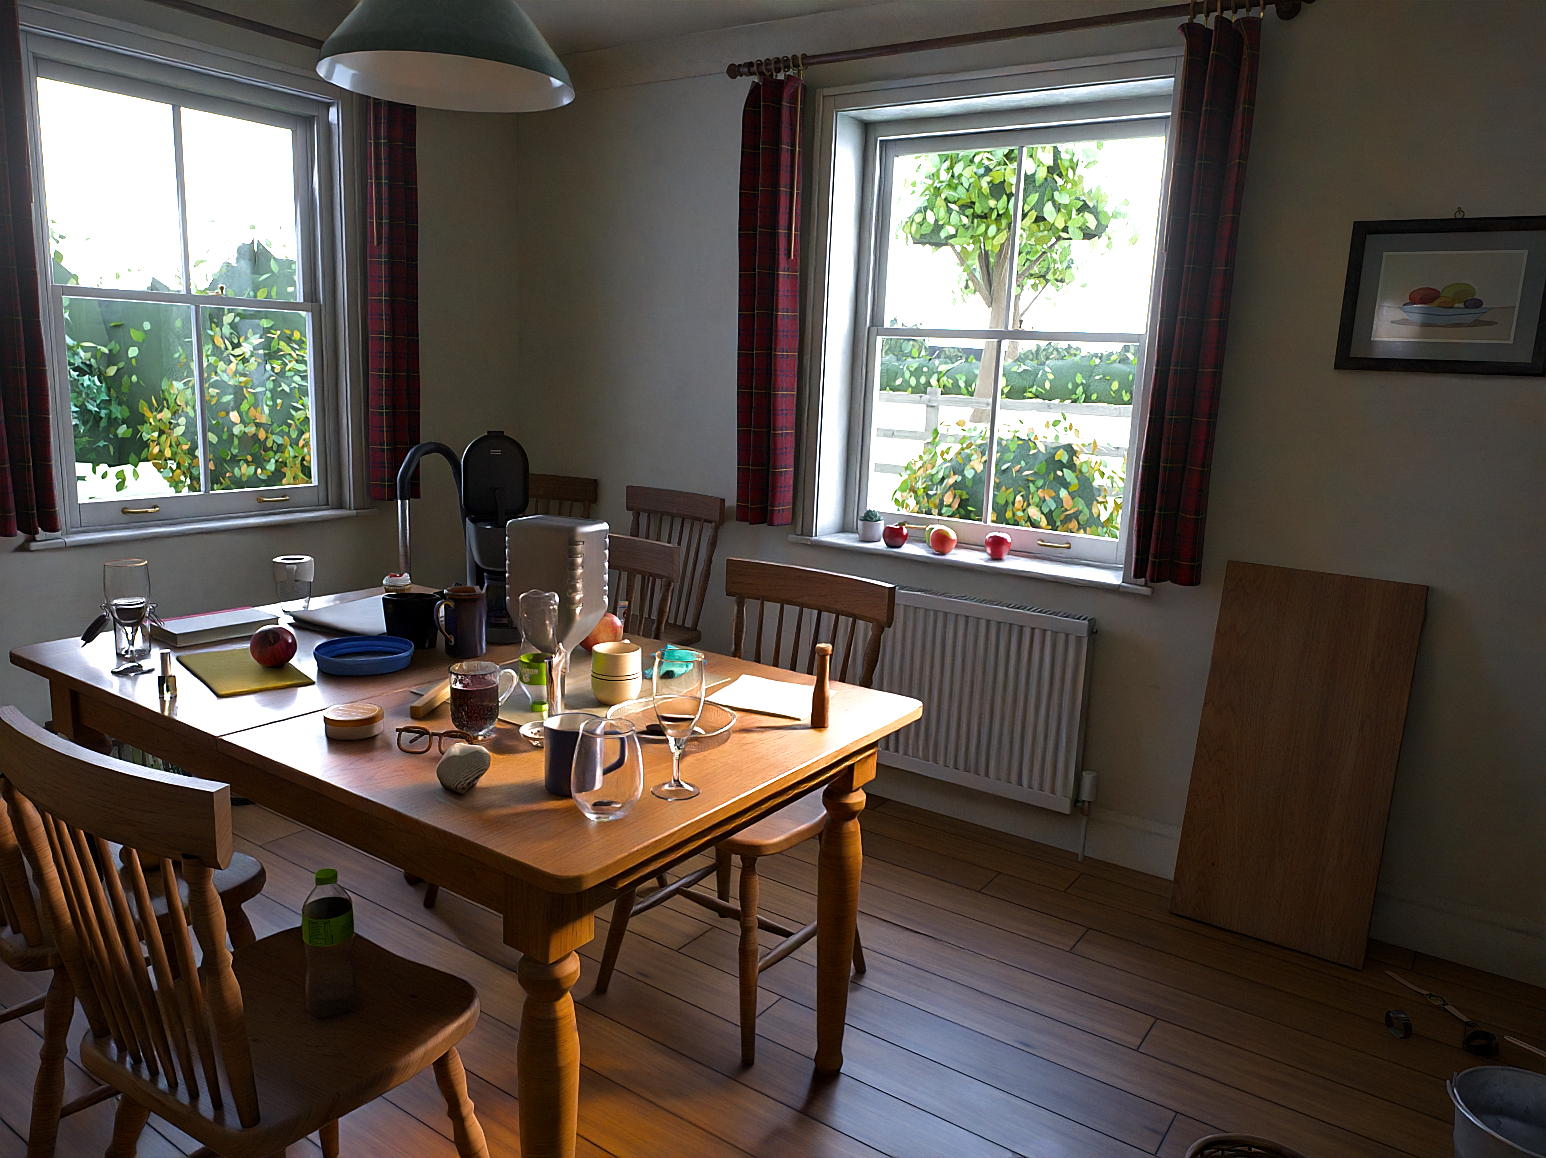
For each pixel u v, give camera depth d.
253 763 1.642
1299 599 2.740
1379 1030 2.377
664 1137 1.958
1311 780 2.693
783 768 1.665
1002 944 2.664
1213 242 2.750
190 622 2.250
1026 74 2.976
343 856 2.974
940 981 2.493
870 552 3.428
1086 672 3.044
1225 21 2.568
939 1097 2.097
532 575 2.016
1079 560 3.269
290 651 2.038
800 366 3.521
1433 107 2.481
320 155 3.508
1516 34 2.380
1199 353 2.807
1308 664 2.718
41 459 2.822
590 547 2.011
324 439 3.675
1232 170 2.602
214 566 3.367
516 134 4.077
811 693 2.024
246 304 3.392
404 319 3.615
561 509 4.215
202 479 3.374
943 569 3.329
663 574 2.731
